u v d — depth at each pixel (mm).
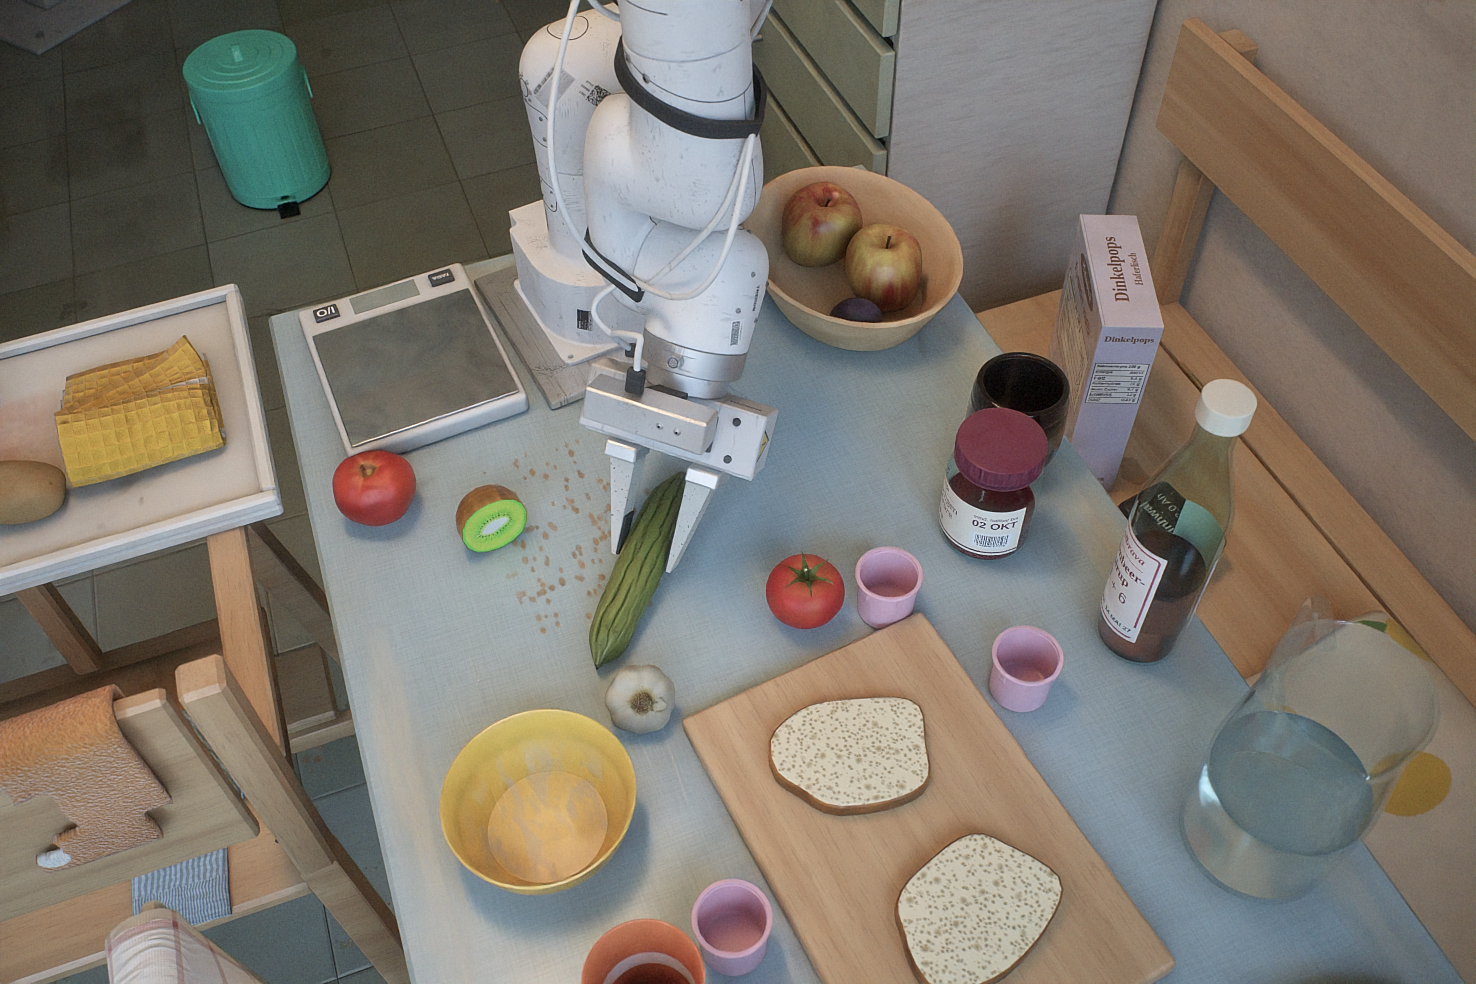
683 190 816
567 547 1018
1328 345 1394
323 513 1046
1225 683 925
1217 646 945
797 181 1226
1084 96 1544
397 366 1119
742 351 915
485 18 2938
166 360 1104
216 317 1185
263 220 2479
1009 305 1613
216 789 885
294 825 936
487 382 1104
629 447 949
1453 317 1136
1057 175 1627
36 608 1075
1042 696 900
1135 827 856
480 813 861
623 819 843
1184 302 1627
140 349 1160
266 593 1907
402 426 1073
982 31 1417
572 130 992
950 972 767
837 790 846
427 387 1102
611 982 766
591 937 817
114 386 1091
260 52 2352
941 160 1536
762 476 1061
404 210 2488
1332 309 1371
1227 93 1338
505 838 857
